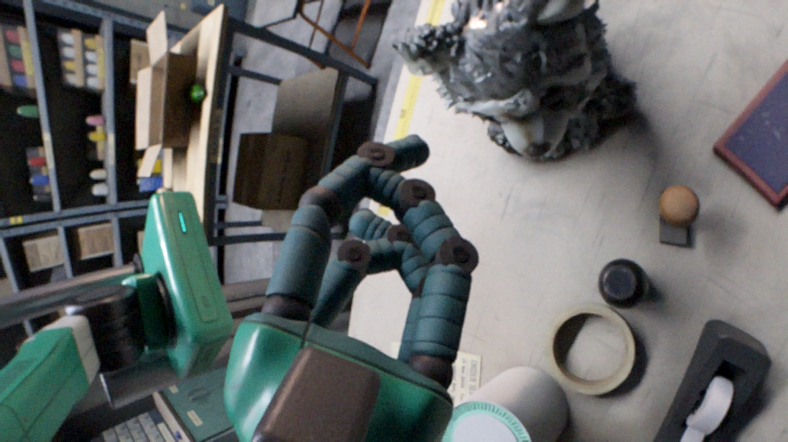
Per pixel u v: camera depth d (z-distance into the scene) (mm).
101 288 322
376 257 145
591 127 196
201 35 482
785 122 107
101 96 873
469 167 294
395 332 457
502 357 382
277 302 101
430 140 297
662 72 145
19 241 1018
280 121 1112
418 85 264
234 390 105
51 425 210
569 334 324
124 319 335
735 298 209
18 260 1070
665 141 180
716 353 202
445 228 116
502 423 283
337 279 140
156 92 612
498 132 229
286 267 100
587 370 329
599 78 116
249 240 1098
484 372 405
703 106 144
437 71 118
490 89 119
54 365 214
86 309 278
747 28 88
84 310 277
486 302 362
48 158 767
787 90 94
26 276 1169
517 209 292
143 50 785
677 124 165
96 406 2169
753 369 186
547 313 328
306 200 101
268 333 95
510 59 99
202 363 488
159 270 379
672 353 268
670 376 278
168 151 851
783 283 175
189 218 366
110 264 1708
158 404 2253
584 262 281
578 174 241
